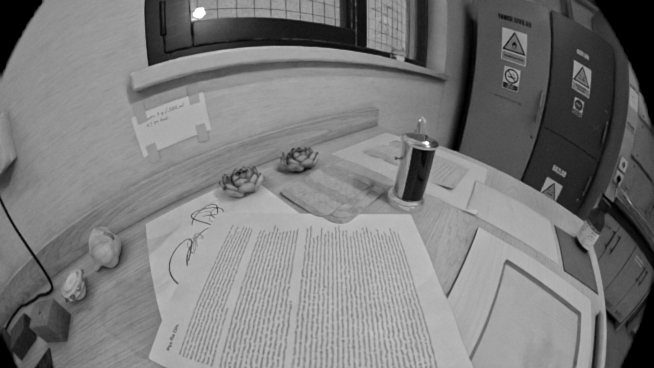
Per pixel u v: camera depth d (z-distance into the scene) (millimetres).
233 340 140
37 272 99
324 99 464
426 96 865
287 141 427
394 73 607
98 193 206
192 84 258
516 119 946
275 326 153
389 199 289
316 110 464
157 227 255
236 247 226
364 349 136
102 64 132
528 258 176
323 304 171
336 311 165
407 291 176
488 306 143
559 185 806
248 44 377
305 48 334
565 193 772
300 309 167
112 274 176
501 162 1177
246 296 176
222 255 216
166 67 197
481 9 692
